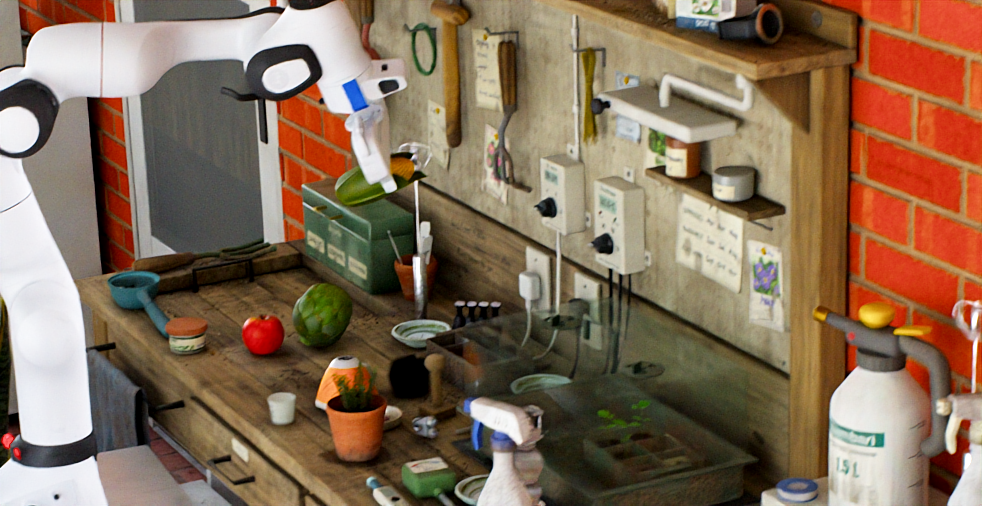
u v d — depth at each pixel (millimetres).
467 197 4500
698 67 3715
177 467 6240
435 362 3986
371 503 3725
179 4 5761
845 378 3587
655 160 3873
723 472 3624
